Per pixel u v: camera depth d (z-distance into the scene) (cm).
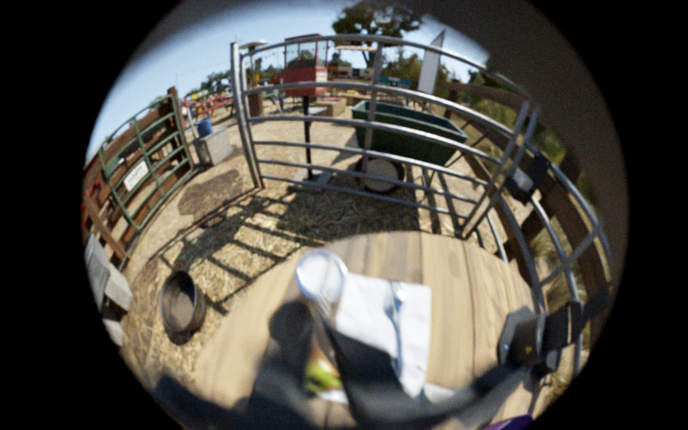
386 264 34.0
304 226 117.5
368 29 1223.2
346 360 5.2
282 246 103.8
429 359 20.1
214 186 141.6
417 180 173.7
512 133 64.5
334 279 22.3
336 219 124.9
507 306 25.5
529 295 26.2
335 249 35.6
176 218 104.5
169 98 71.3
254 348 19.0
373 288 30.0
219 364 14.3
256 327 21.8
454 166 215.5
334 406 13.8
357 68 553.0
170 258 76.5
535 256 106.5
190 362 34.2
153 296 49.2
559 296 55.8
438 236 40.3
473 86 130.5
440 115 507.0
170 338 37.3
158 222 95.5
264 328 22.1
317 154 196.4
